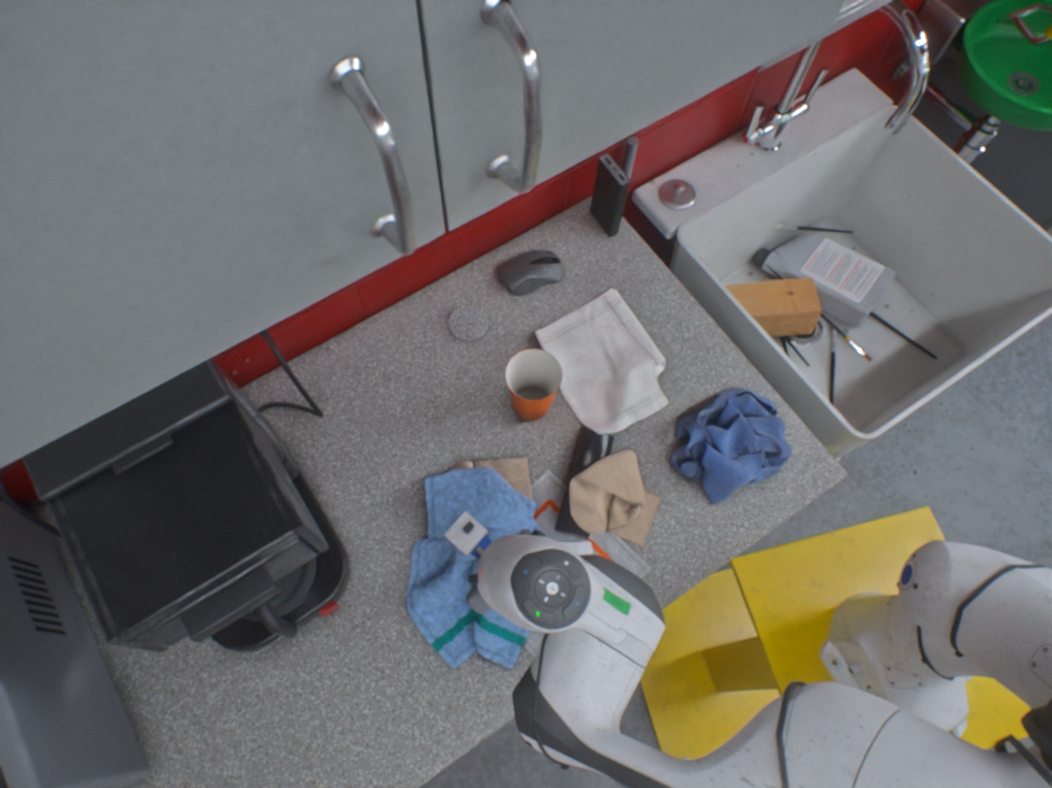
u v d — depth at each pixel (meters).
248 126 0.369
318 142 0.404
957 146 1.551
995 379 2.134
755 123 1.265
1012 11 1.402
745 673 1.539
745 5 0.535
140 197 0.366
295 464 1.010
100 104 0.316
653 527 1.029
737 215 1.391
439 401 1.101
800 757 0.511
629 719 1.764
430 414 1.093
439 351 1.135
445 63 0.411
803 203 1.541
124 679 0.943
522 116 0.488
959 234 1.430
